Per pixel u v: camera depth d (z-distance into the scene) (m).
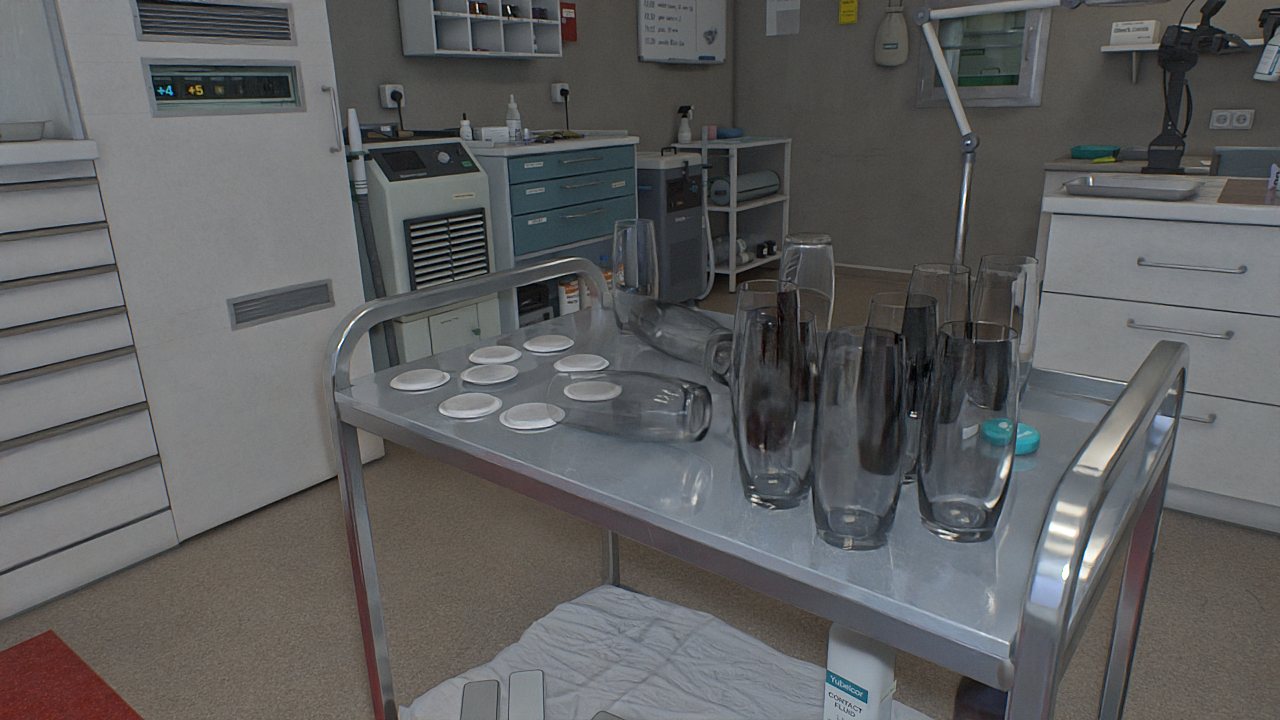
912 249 4.577
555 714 1.184
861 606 0.572
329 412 0.997
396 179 2.495
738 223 5.192
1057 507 0.507
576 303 3.393
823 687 1.209
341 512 2.229
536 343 1.122
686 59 4.459
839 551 0.612
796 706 1.182
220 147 1.995
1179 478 2.038
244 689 1.565
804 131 4.771
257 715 1.497
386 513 2.218
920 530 0.639
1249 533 2.017
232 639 1.711
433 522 2.164
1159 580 1.836
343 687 1.563
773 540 0.629
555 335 1.157
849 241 4.784
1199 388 1.962
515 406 0.895
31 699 1.552
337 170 2.259
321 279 2.274
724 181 4.428
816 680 1.224
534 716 1.156
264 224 2.116
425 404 0.927
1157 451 0.765
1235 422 1.936
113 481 1.916
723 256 4.621
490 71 3.415
